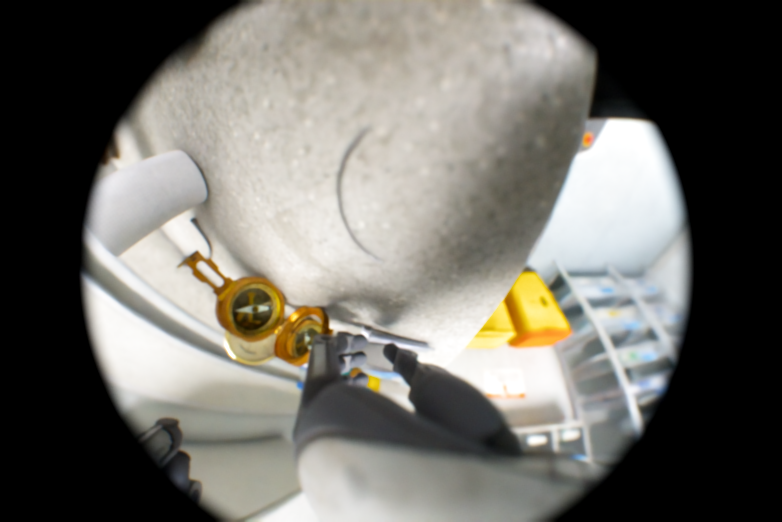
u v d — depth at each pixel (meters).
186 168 0.050
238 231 0.098
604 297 0.670
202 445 0.141
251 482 0.129
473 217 0.057
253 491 0.110
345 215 0.070
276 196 0.068
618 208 0.457
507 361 0.849
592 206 0.541
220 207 0.082
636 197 0.350
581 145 0.279
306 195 0.065
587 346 0.683
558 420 0.465
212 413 0.206
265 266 0.128
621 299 0.554
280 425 0.401
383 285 0.105
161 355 0.133
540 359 0.776
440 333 0.148
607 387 0.428
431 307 0.113
